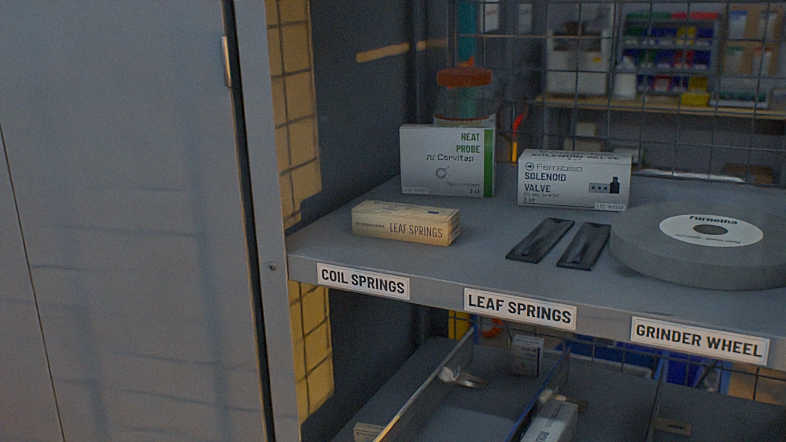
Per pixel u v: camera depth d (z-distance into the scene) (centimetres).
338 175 101.2
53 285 102.9
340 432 106.0
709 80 507.7
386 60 109.4
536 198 96.0
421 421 106.7
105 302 99.1
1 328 111.6
